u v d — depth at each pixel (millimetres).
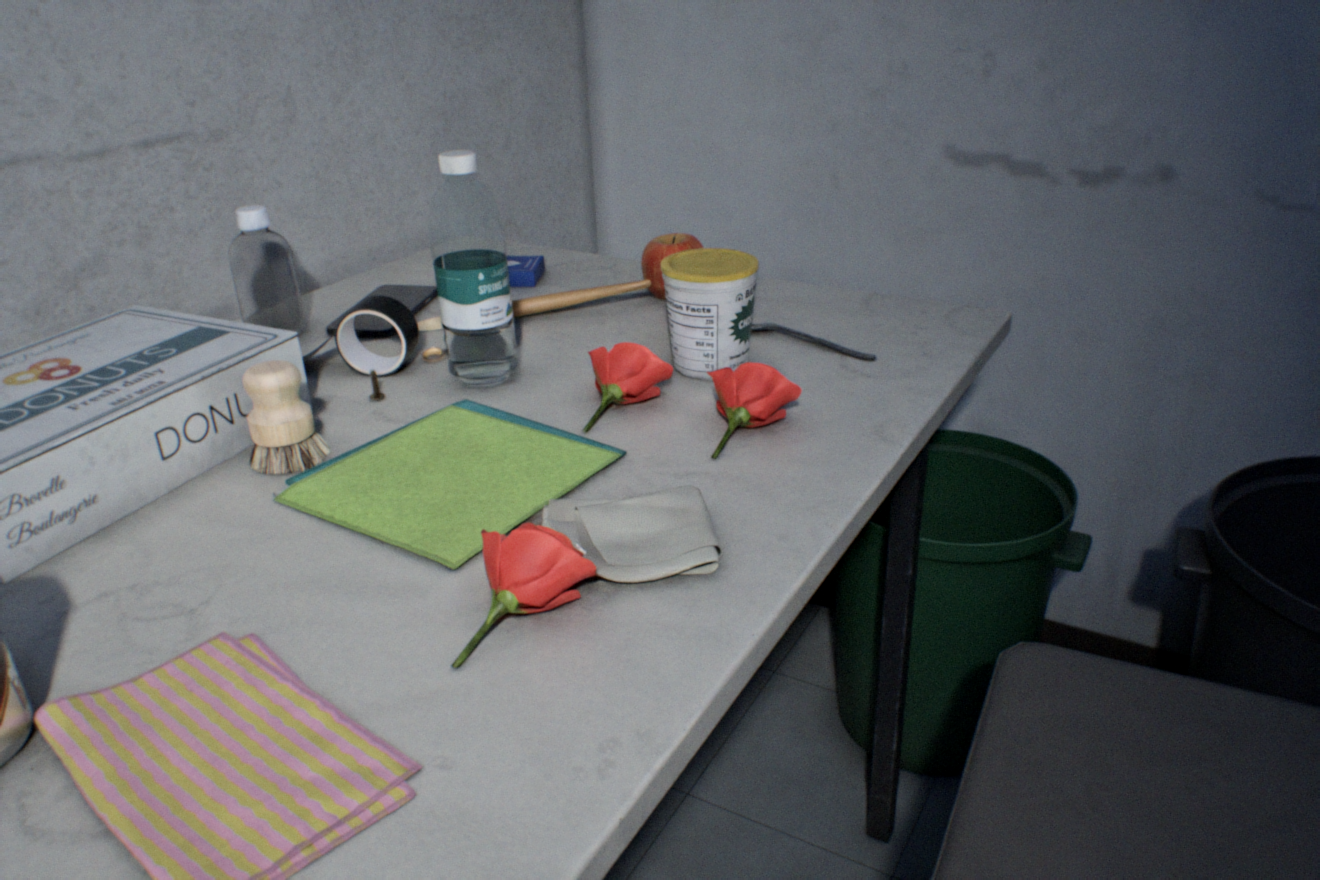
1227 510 1263
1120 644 1628
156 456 777
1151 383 1446
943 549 1297
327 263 1284
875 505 785
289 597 664
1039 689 977
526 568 614
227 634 627
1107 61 1311
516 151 1563
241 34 1115
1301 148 1249
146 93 1035
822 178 1557
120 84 1010
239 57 1119
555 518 726
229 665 599
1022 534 1547
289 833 483
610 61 1651
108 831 493
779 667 1736
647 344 1050
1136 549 1556
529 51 1544
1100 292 1430
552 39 1586
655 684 578
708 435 859
